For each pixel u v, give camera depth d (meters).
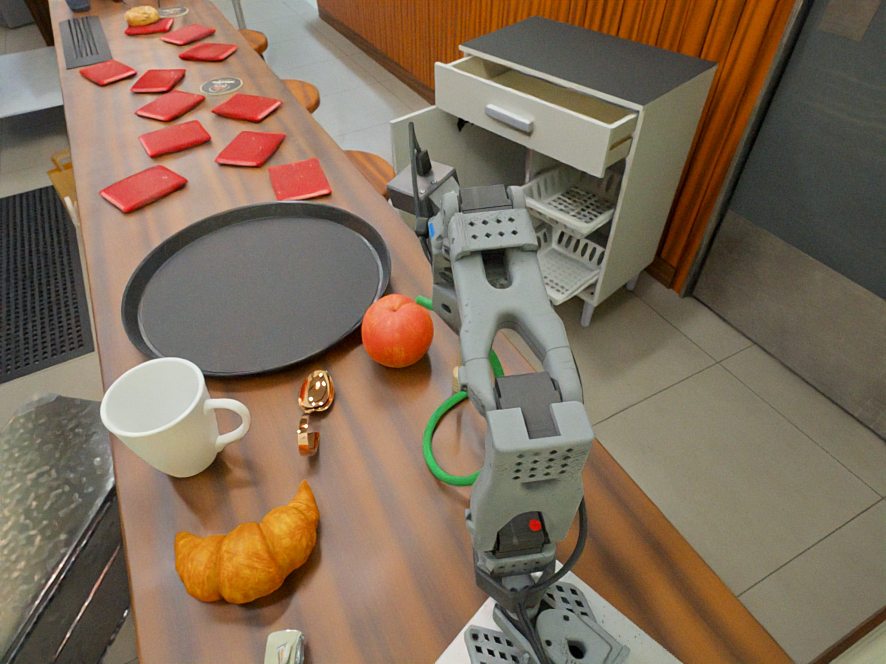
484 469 0.316
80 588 1.308
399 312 0.608
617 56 1.714
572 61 1.704
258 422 0.605
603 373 1.984
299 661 0.435
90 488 1.362
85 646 1.347
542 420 0.282
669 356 2.026
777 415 1.829
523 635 0.388
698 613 0.453
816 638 1.376
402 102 3.640
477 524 0.334
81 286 2.449
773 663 0.427
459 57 3.080
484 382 0.298
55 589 1.216
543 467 0.283
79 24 1.578
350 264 0.782
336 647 0.448
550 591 0.440
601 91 1.546
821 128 1.573
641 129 1.534
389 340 0.598
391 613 0.464
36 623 1.174
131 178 0.962
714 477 1.685
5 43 4.795
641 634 0.431
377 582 0.481
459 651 0.429
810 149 1.620
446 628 0.454
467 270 0.333
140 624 0.467
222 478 0.559
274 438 0.590
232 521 0.527
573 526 0.508
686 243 2.111
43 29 4.089
